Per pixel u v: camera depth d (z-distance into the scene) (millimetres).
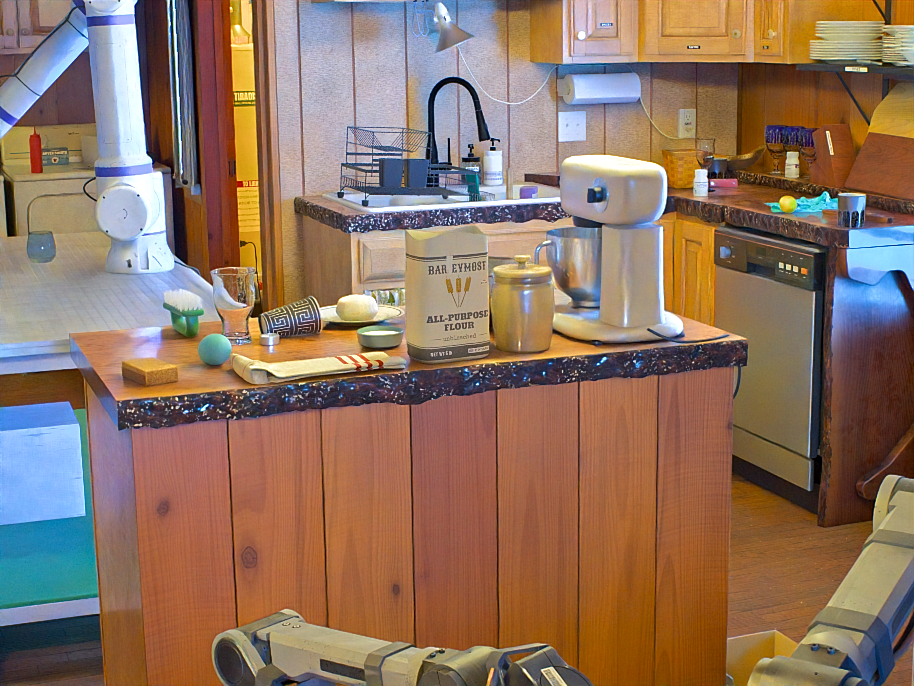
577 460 3035
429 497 2938
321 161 5717
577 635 3111
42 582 3805
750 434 5171
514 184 5882
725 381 3120
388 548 2928
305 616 2894
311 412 2823
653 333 3070
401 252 5223
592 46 5657
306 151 5690
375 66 5721
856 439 4819
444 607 2993
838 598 1124
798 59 5388
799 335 4831
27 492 4254
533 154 6008
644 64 6102
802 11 5358
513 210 5351
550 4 5711
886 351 4796
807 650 1064
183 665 2828
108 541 3159
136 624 2883
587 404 3020
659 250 3073
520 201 5391
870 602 1113
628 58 5738
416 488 2925
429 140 5748
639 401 3059
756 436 5140
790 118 5935
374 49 5708
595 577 3099
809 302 4763
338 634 1481
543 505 3027
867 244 4646
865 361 4775
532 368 2955
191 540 2789
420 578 2963
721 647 3239
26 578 3834
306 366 2888
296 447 2826
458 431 2934
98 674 3831
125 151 4279
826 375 4756
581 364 2988
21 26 7326
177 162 6968
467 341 2942
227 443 2779
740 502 5111
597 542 3086
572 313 3210
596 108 6064
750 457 5183
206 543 2800
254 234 7680
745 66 6237
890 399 4836
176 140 6948
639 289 3070
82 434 5180
